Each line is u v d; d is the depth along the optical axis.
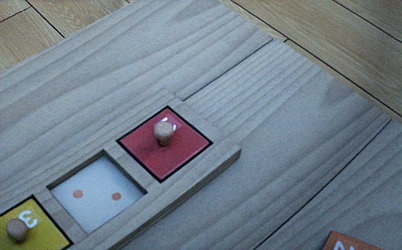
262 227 0.358
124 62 0.507
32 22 1.366
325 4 1.288
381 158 0.384
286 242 0.345
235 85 0.468
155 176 0.392
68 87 0.490
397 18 1.213
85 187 0.399
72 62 0.515
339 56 1.148
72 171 0.406
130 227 0.360
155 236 0.365
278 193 0.378
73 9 1.387
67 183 0.404
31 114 0.470
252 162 0.403
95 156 0.415
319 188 0.374
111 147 0.417
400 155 0.382
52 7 1.403
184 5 0.561
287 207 0.367
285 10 1.290
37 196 0.388
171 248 0.356
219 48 0.506
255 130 0.427
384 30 1.189
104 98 0.475
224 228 0.362
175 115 0.433
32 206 0.380
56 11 1.389
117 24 0.550
